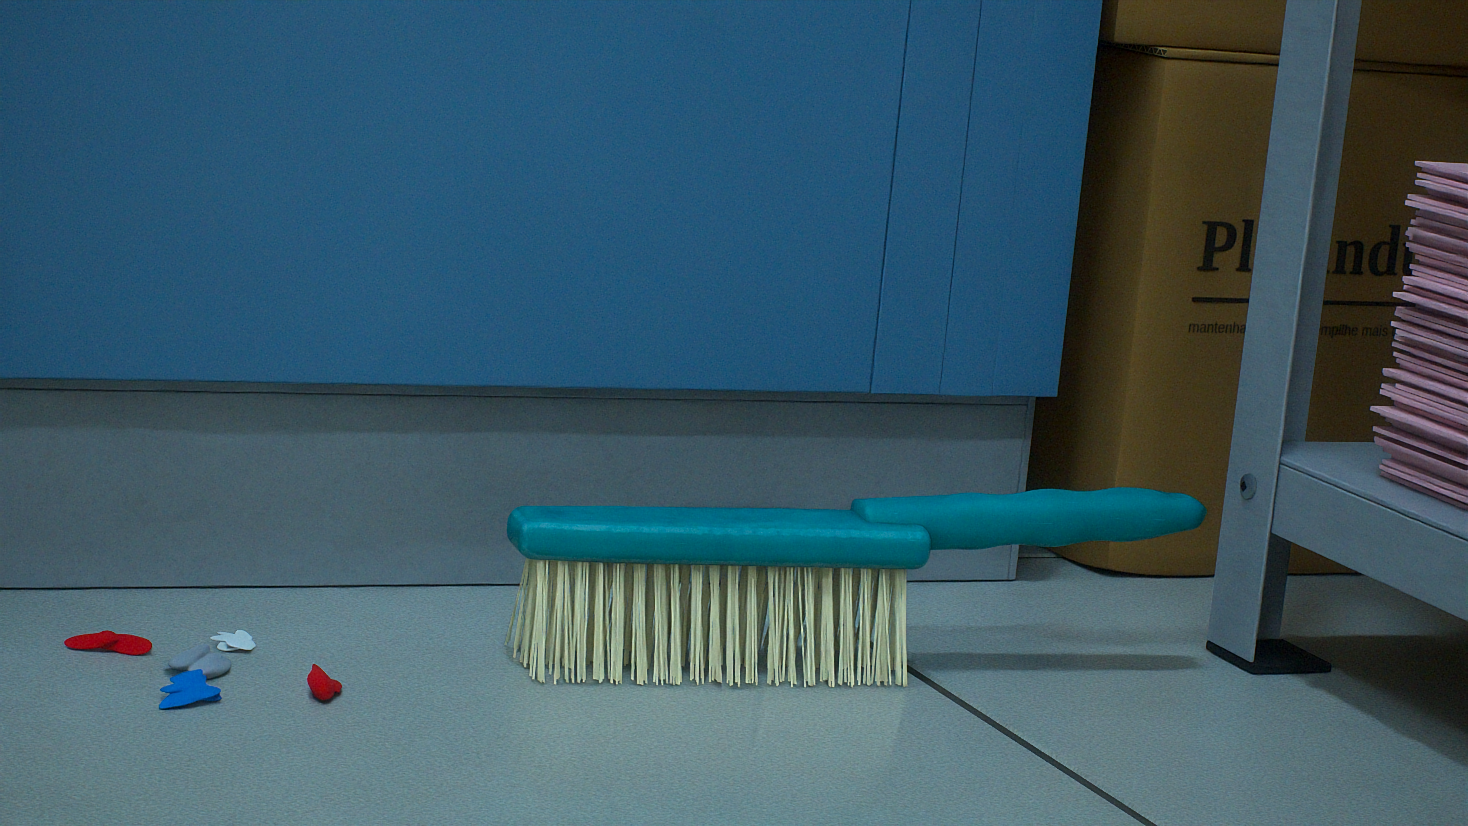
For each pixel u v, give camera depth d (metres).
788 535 1.222
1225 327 1.451
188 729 1.102
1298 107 1.284
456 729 1.132
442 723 1.137
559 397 1.332
